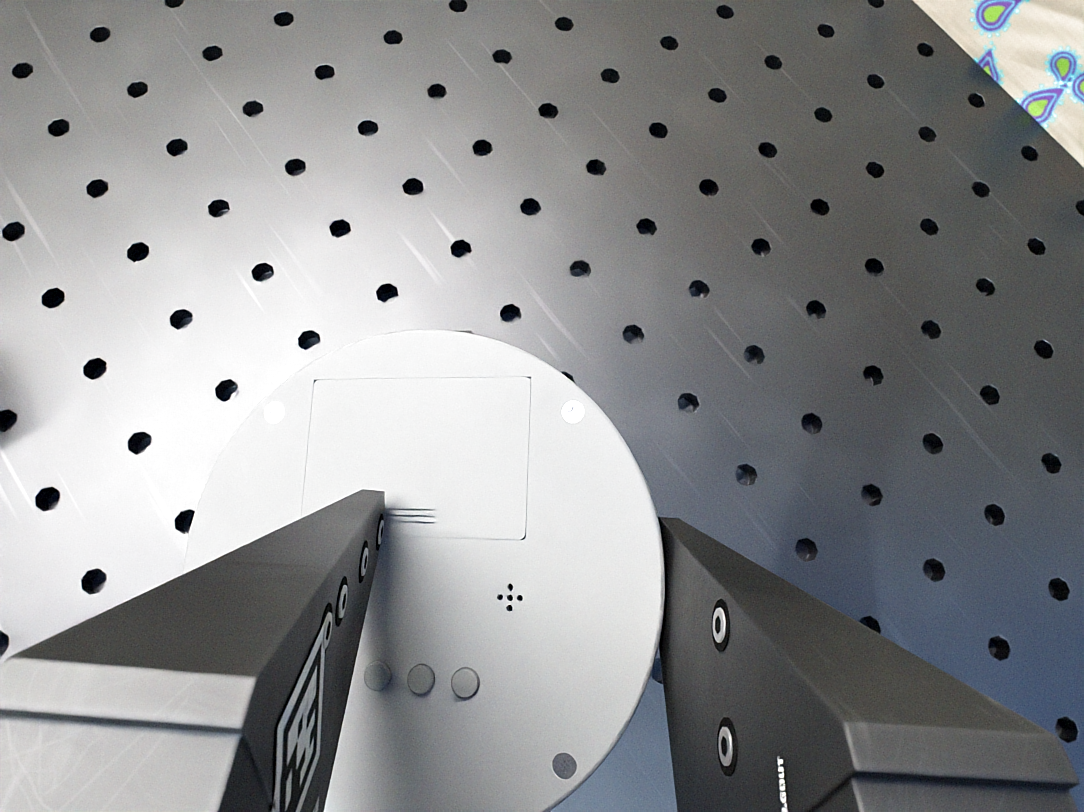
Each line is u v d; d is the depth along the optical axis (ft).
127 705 0.231
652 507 0.509
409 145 1.456
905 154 1.546
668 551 0.507
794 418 1.344
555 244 1.414
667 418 1.325
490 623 0.513
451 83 1.509
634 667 0.489
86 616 1.148
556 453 0.529
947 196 1.522
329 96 1.476
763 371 1.368
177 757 0.228
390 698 0.516
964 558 1.290
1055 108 1.555
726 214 1.465
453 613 0.520
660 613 0.493
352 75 1.495
